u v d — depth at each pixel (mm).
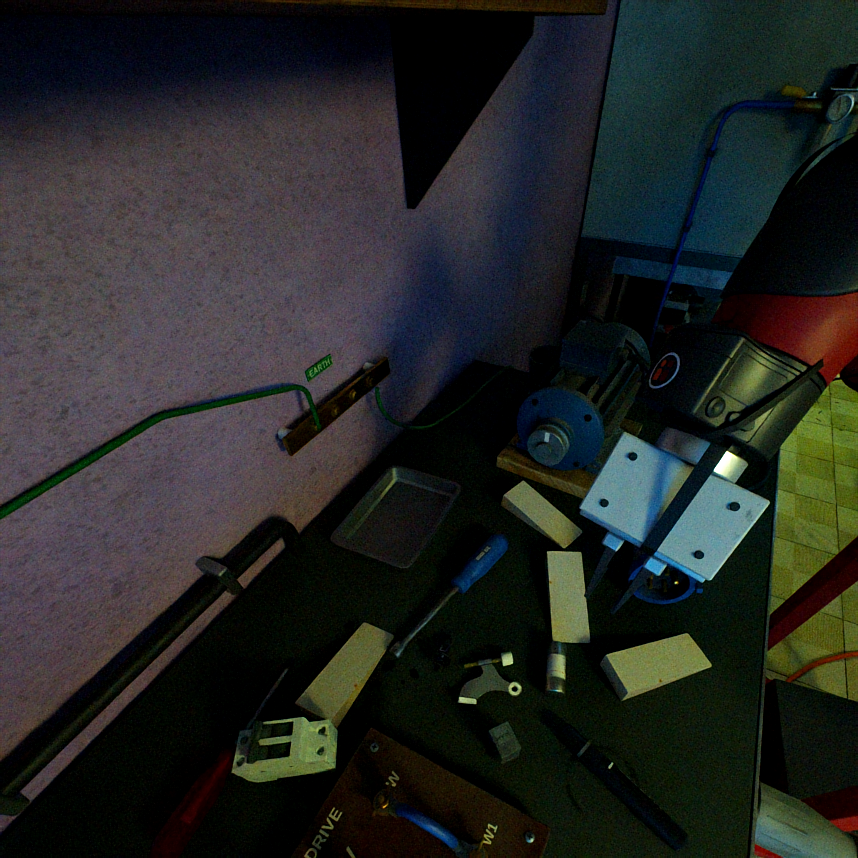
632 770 410
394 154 528
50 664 377
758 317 248
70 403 325
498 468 692
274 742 367
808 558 1571
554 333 1451
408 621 516
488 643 496
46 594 355
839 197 222
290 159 412
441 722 440
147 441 385
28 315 287
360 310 571
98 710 392
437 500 643
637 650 470
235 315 417
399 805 322
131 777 411
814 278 229
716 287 1293
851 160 223
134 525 401
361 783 384
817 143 940
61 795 402
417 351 730
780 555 1581
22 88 251
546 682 450
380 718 443
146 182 319
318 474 611
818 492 1790
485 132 684
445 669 477
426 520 617
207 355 406
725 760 415
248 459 492
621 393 615
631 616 517
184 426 411
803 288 232
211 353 409
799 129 966
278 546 589
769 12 877
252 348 446
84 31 265
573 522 615
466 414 790
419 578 556
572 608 513
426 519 619
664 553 309
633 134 1092
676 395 257
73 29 261
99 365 333
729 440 276
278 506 562
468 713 446
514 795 398
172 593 464
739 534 287
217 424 441
